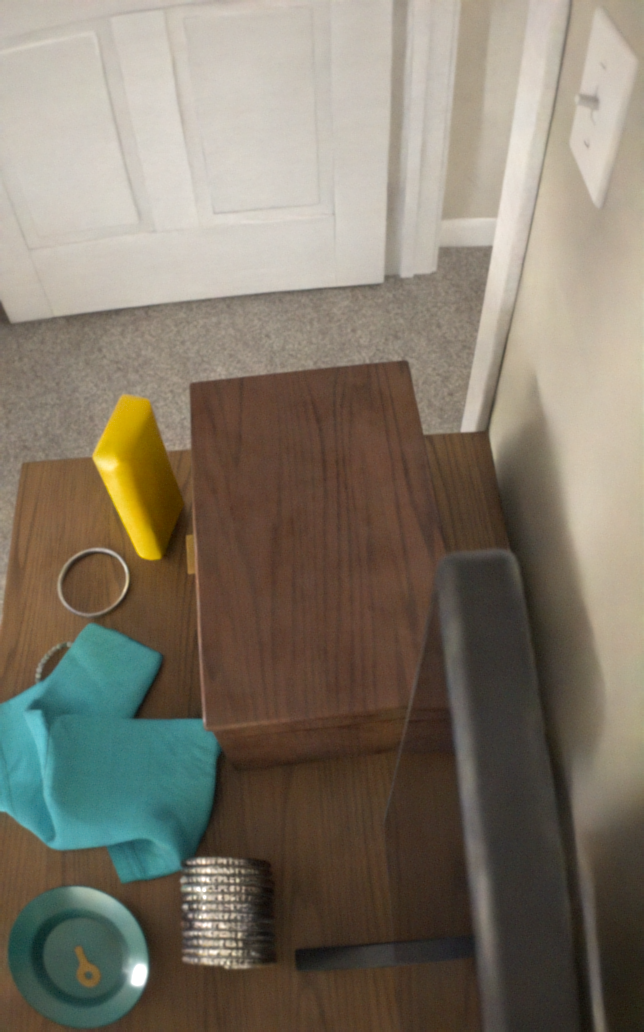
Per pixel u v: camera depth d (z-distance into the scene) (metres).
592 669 0.581
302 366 1.904
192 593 0.741
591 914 0.586
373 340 1.939
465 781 0.196
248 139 1.604
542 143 0.577
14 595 0.741
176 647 0.717
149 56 1.395
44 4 1.247
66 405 1.863
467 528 0.770
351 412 0.659
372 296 2.007
